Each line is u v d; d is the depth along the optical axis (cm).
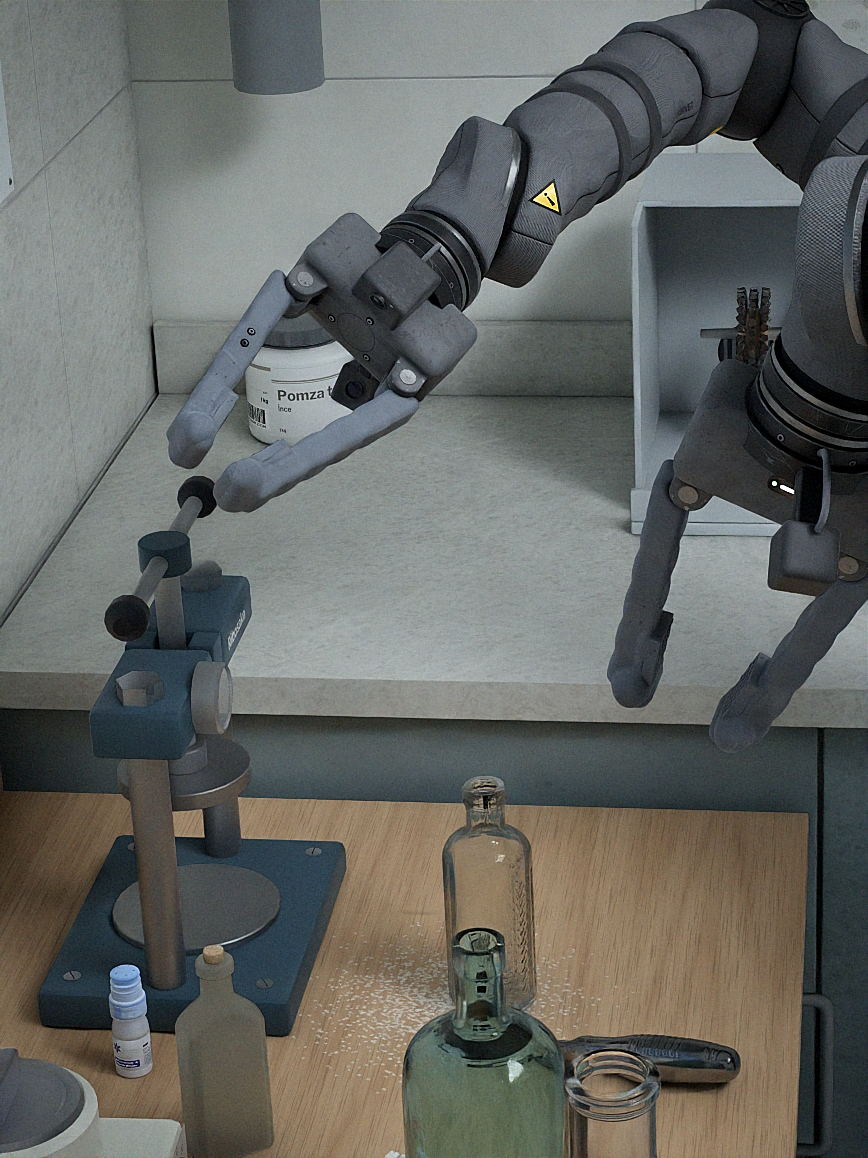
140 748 174.2
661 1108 172.4
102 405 249.5
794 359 115.7
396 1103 174.2
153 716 173.3
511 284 158.1
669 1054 173.1
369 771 212.6
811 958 213.6
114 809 211.8
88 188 243.9
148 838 177.8
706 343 250.5
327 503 240.2
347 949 191.4
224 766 186.4
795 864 199.4
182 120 258.7
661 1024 181.0
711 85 174.1
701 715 204.9
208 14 254.3
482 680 206.5
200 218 262.3
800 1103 219.0
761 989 184.4
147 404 265.5
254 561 229.2
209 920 189.2
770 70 178.9
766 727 128.4
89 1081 178.0
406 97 254.8
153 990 182.4
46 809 212.3
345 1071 177.7
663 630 128.0
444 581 223.6
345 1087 176.1
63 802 213.2
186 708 174.7
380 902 197.1
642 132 166.3
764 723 128.2
